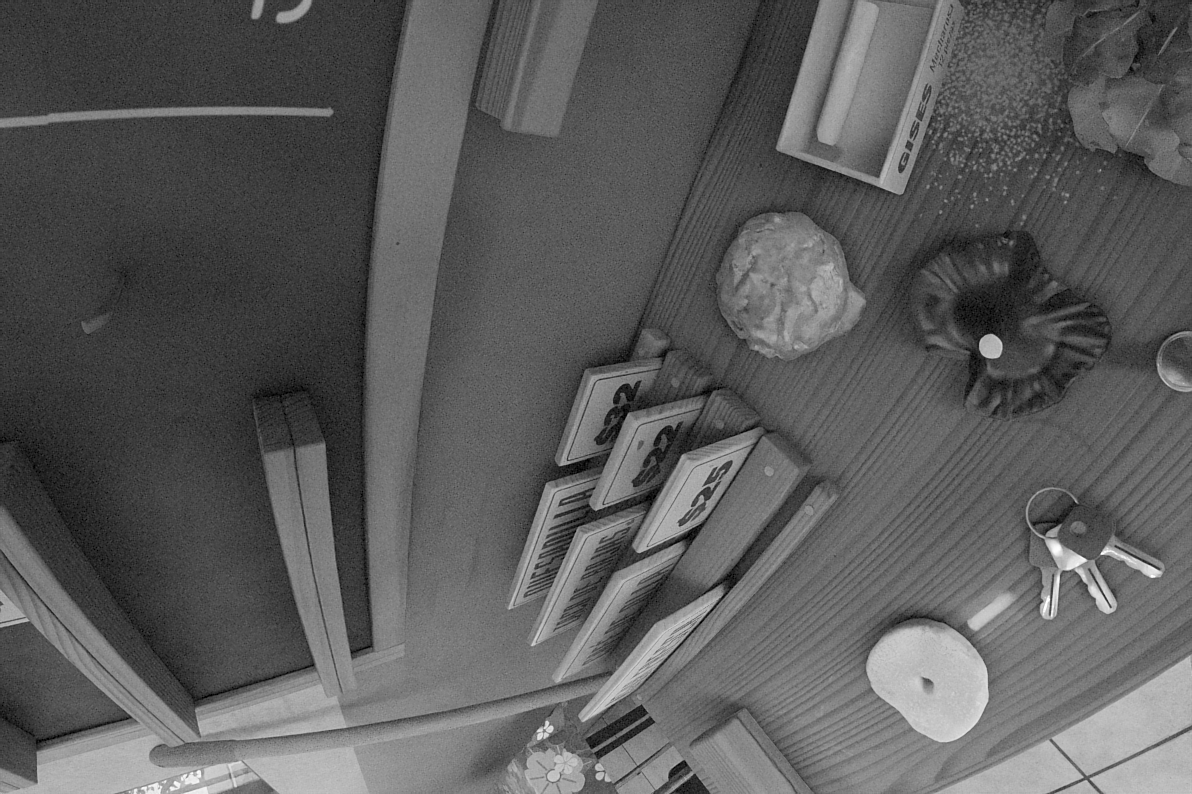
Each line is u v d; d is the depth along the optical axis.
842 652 0.283
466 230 0.260
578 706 1.429
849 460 0.268
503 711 0.551
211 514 0.242
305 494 0.223
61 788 0.330
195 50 0.122
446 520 0.415
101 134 0.119
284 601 0.322
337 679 0.356
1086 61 0.121
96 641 0.191
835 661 0.287
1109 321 0.154
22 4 0.082
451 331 0.297
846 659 0.281
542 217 0.281
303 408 0.223
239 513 0.253
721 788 0.331
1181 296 0.129
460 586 0.503
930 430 0.229
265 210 0.172
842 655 0.283
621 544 0.410
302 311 0.209
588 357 0.385
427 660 0.583
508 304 0.309
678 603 0.376
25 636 0.199
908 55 0.194
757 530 0.311
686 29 0.245
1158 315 0.137
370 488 0.291
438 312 0.283
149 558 0.231
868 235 0.238
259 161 0.159
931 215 0.210
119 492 0.198
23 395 0.145
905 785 0.247
